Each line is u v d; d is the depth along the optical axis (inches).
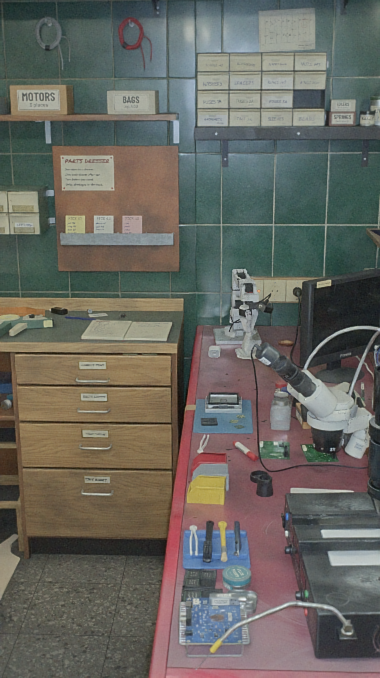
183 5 119.66
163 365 115.64
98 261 130.11
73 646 106.45
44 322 122.58
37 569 123.44
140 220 127.76
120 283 131.62
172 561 66.98
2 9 120.98
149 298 131.67
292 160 124.94
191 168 126.10
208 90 116.76
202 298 131.53
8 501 126.13
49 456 120.31
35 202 121.74
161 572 122.50
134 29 120.87
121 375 116.33
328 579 57.77
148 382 116.44
